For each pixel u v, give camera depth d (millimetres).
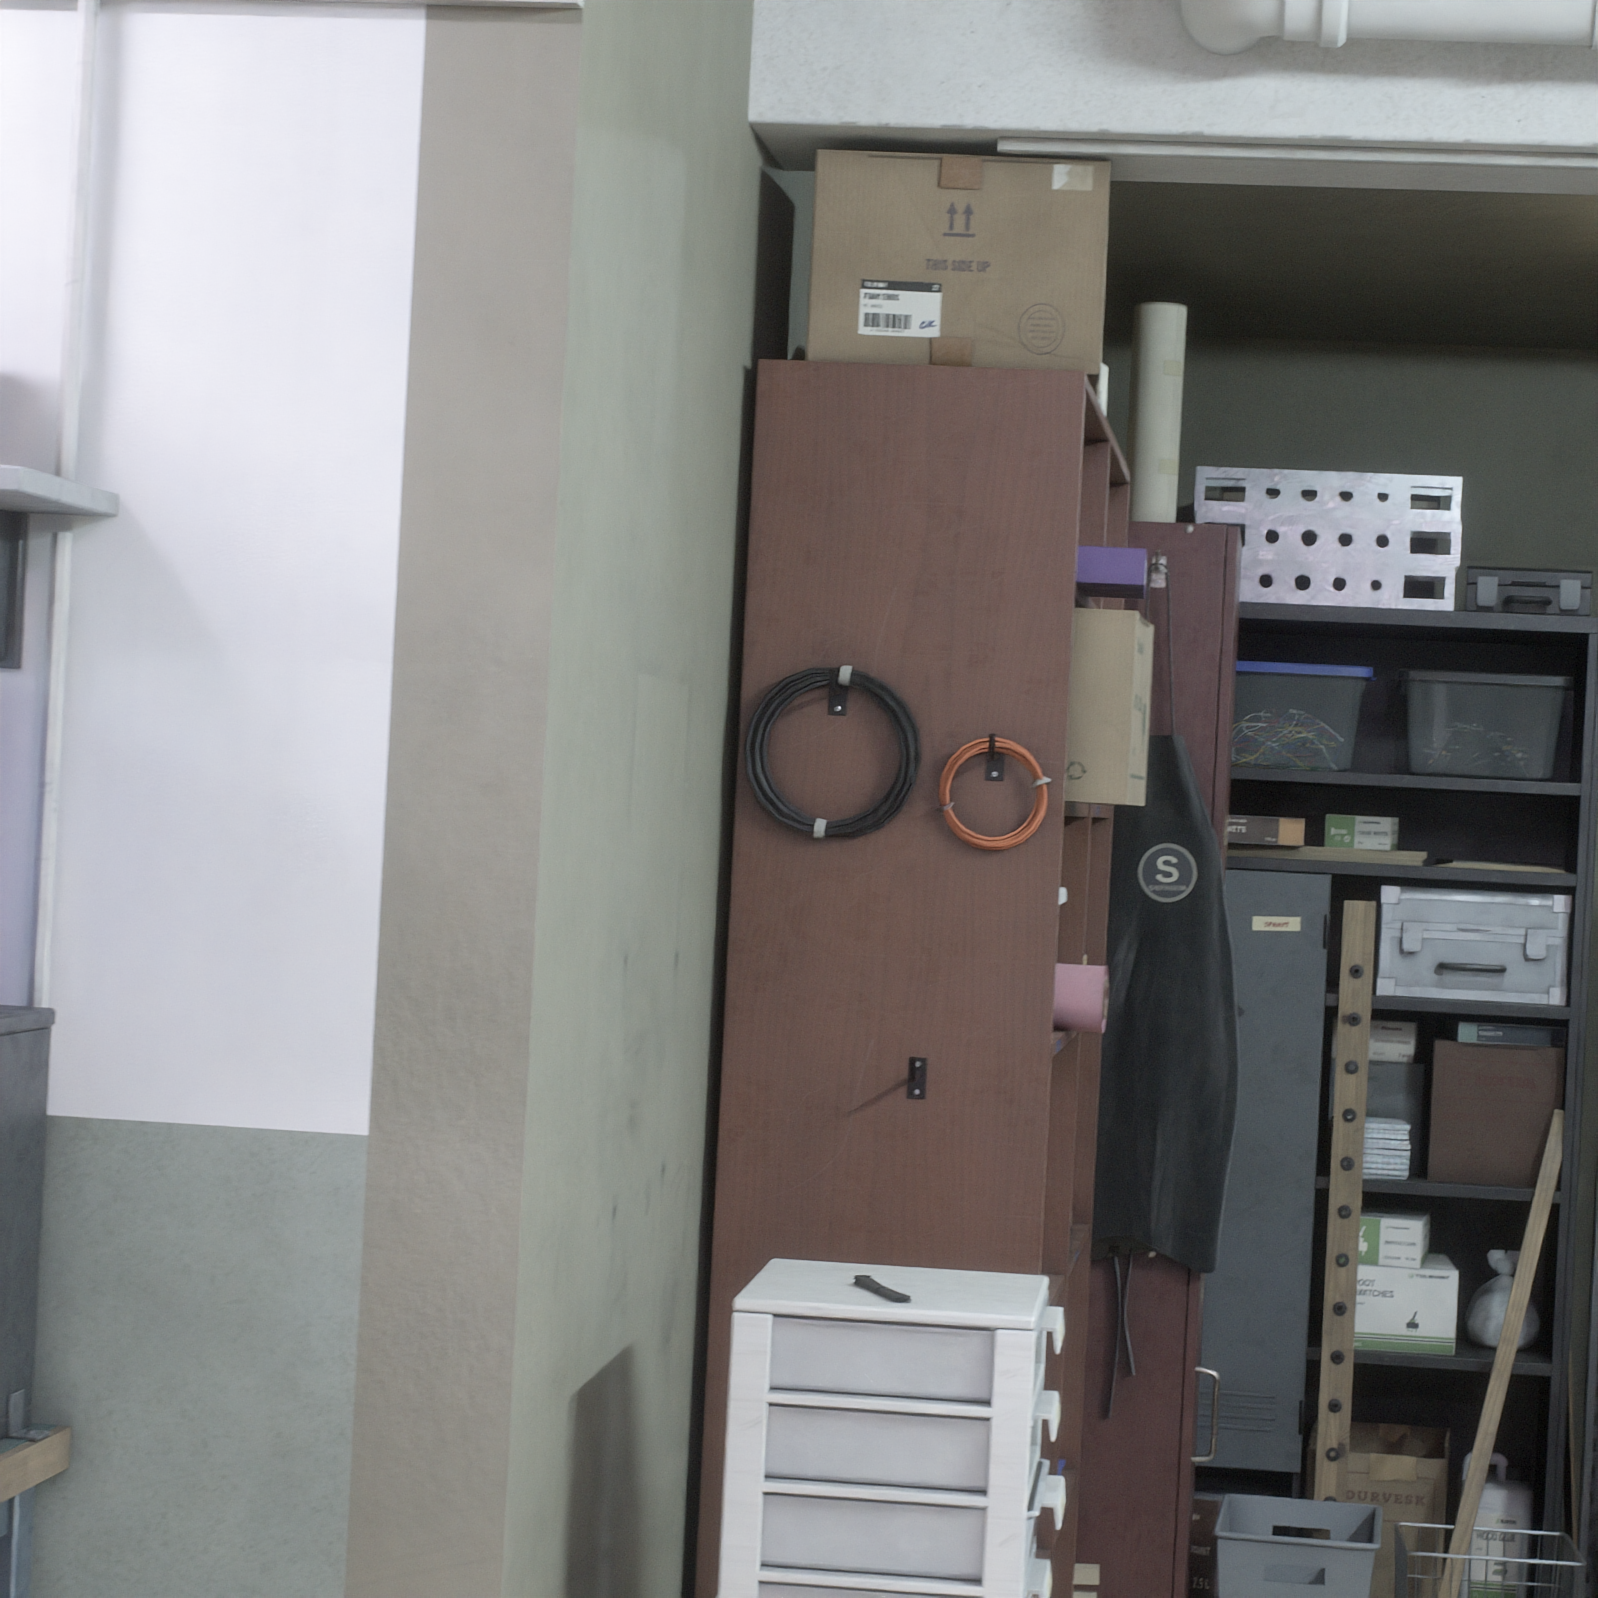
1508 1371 6553
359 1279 3521
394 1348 3516
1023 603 4548
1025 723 4547
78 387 3541
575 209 3515
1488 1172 6691
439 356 3517
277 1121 3532
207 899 3542
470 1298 3508
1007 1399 3686
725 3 4329
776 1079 4582
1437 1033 6958
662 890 4206
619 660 3864
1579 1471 7156
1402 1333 6686
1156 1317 6015
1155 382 6375
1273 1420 6662
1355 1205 6636
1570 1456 6727
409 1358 3514
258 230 3540
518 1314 3513
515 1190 3503
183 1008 3544
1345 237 5958
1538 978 6682
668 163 4004
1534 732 7140
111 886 3554
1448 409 7200
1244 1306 6672
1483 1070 6694
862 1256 4567
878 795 4569
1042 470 4546
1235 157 4521
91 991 3556
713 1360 4589
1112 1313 6024
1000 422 4553
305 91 3535
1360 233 5910
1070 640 4540
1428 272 6284
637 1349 4196
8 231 3571
